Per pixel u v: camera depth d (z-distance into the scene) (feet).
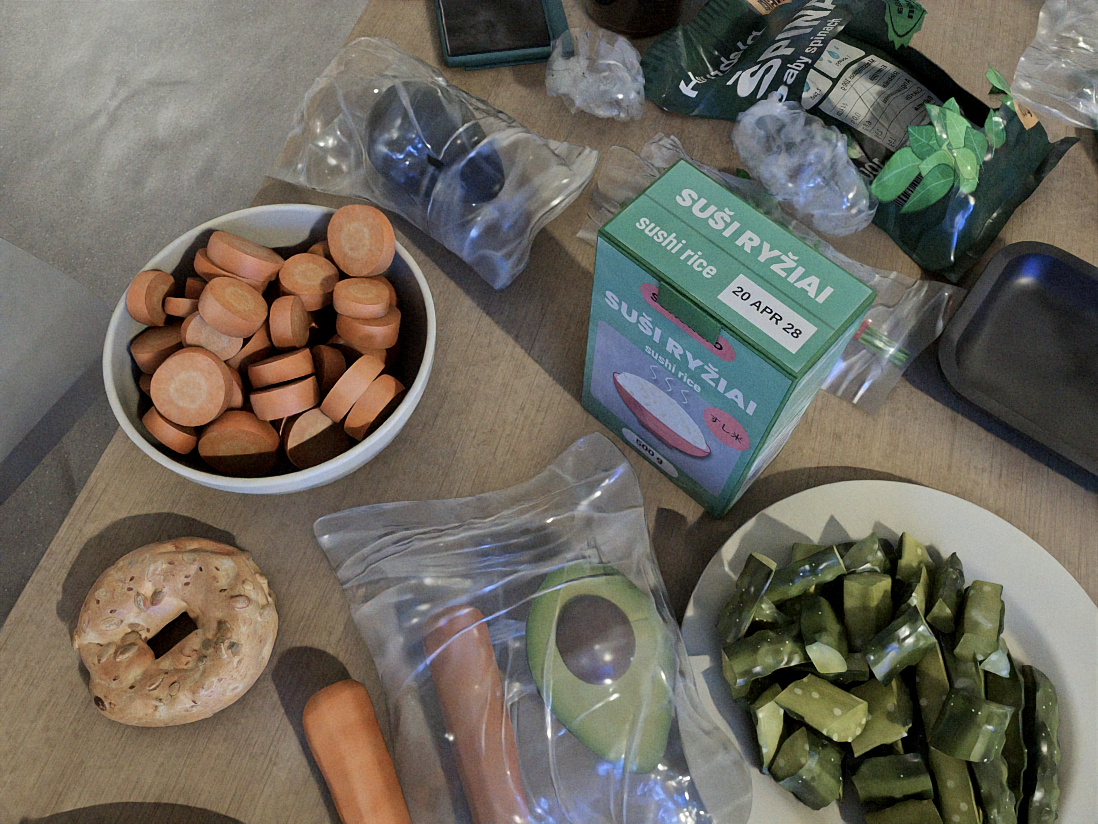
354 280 1.508
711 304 1.114
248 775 1.340
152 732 1.366
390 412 1.500
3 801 1.320
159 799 1.324
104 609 1.357
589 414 1.622
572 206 1.838
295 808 1.321
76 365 2.792
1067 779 1.312
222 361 1.413
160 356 1.430
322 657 1.420
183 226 4.886
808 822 1.283
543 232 1.807
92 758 1.348
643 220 1.172
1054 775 1.289
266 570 1.483
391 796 1.263
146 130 5.197
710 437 1.336
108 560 1.487
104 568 1.481
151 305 1.473
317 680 1.404
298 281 1.515
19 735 1.361
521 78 2.000
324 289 1.522
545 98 1.974
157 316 1.490
